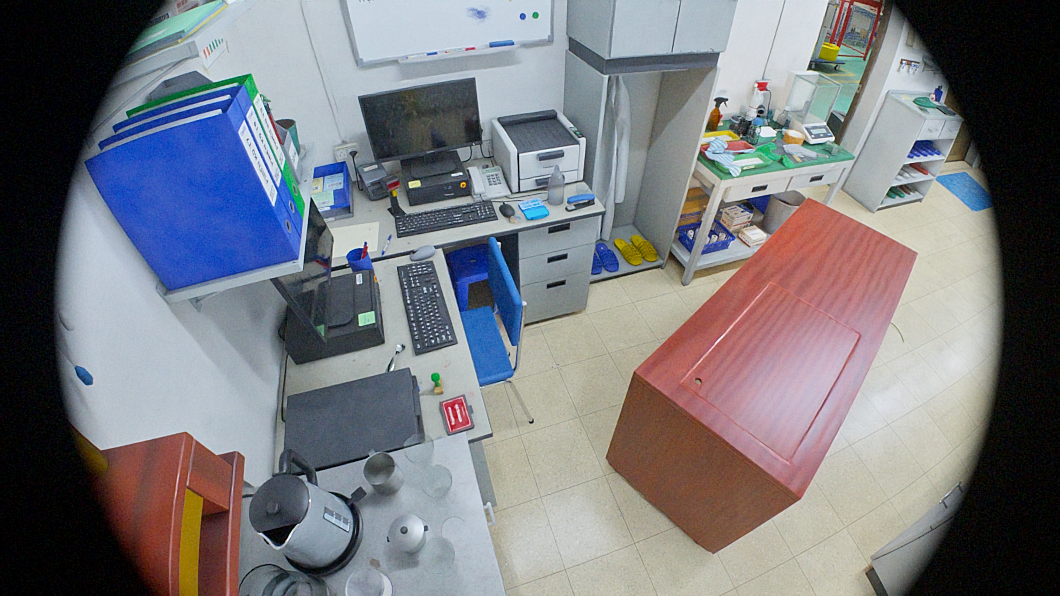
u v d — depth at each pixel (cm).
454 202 191.6
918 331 229.3
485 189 193.3
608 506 170.4
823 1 206.1
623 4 143.7
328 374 128.1
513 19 173.5
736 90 236.6
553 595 148.1
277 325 136.4
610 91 207.8
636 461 156.9
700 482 130.6
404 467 97.1
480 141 189.9
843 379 122.0
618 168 239.0
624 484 176.5
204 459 36.2
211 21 59.7
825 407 115.8
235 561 35.5
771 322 138.4
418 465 97.4
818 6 207.9
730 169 198.7
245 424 99.4
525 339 231.0
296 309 101.1
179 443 33.8
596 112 179.0
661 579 150.6
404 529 80.0
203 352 88.4
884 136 285.1
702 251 255.3
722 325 137.9
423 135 179.5
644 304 247.8
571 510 169.6
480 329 178.4
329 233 140.8
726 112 246.3
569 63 192.1
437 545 85.3
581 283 222.4
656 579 150.7
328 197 185.3
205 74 112.2
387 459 93.5
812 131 225.0
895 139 276.8
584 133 196.6
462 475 95.8
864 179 312.8
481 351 170.4
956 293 251.0
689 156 212.8
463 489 93.6
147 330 70.3
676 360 128.6
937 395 198.3
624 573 152.7
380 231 177.5
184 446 33.8
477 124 184.3
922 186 321.6
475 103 178.0
